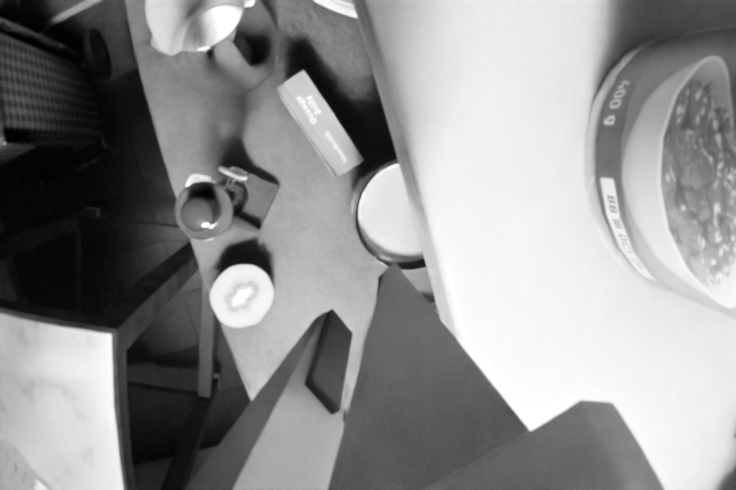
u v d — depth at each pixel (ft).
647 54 0.352
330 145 1.261
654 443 0.472
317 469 0.242
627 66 0.369
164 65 1.379
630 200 0.348
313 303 1.574
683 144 0.276
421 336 0.202
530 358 0.427
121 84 3.897
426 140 0.380
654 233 0.331
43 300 4.126
